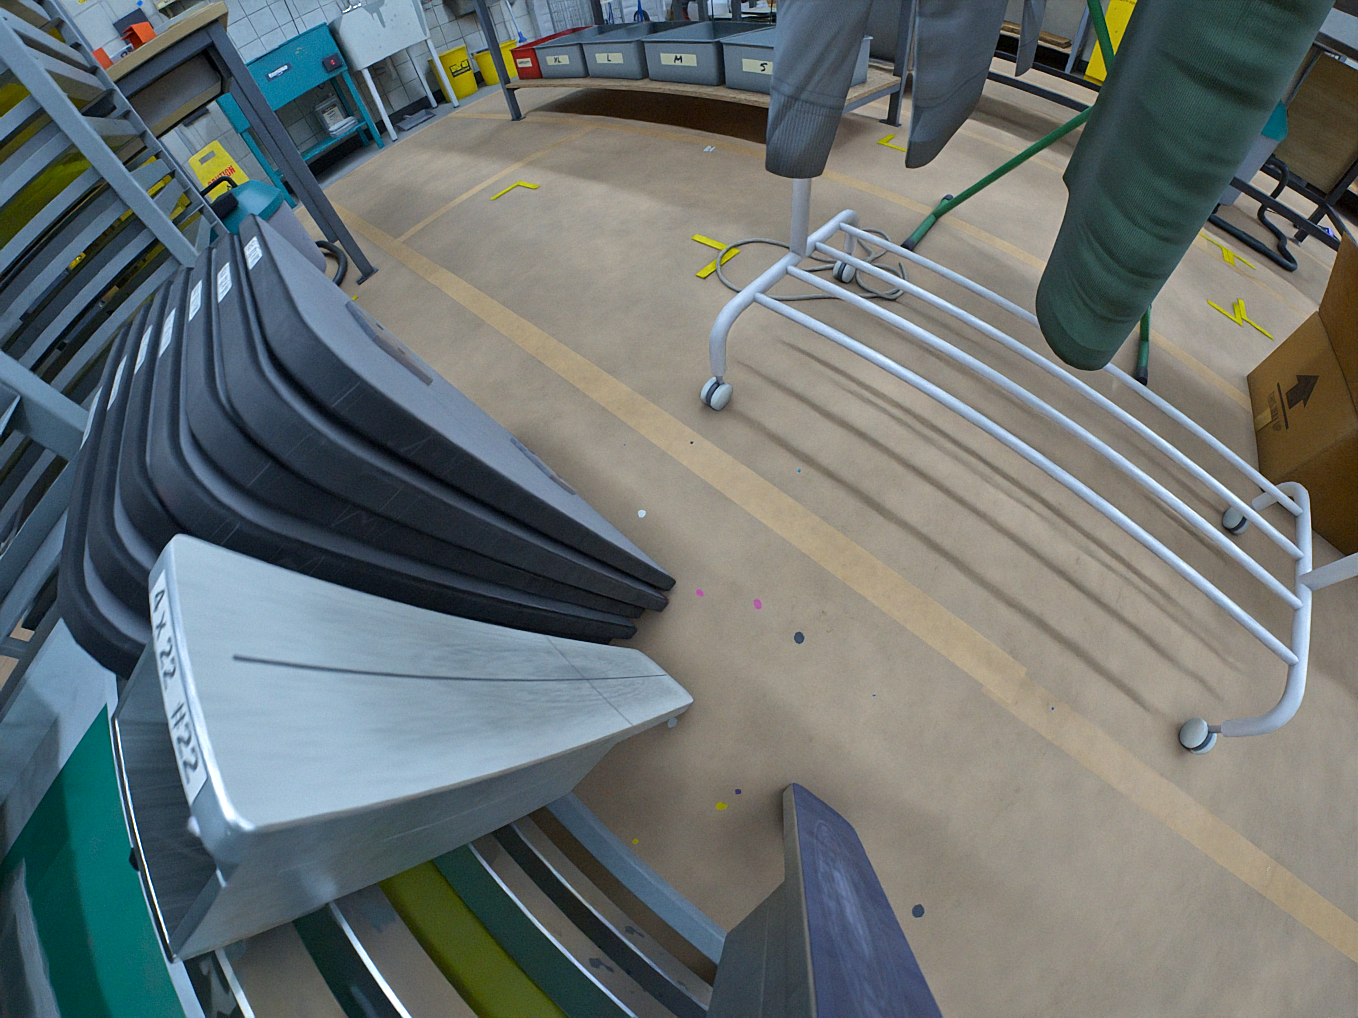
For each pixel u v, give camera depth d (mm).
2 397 105
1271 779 306
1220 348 712
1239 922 226
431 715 144
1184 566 362
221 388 143
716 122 1471
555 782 245
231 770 61
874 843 428
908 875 399
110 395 173
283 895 77
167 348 168
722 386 739
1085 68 2129
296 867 77
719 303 909
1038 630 521
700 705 549
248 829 55
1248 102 93
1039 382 727
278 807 64
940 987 312
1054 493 617
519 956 202
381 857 115
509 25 2549
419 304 1077
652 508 698
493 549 261
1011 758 446
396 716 127
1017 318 813
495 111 2060
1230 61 87
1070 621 516
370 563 203
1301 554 319
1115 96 267
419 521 203
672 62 1202
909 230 994
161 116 569
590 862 455
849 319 850
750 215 1075
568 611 427
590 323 925
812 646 569
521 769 162
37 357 286
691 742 526
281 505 154
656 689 452
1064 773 417
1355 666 321
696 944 313
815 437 725
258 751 71
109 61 372
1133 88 158
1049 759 432
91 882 94
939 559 599
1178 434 624
